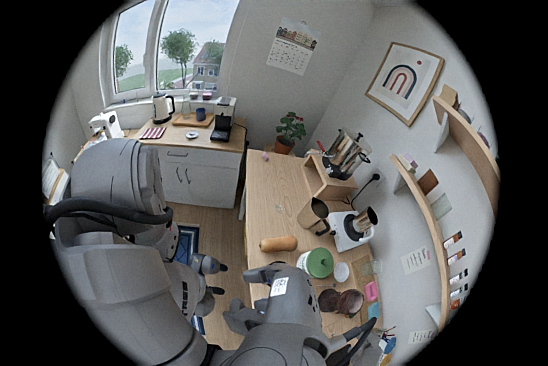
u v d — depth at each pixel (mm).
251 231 440
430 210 201
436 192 235
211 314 639
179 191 998
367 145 473
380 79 453
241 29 454
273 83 841
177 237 188
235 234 1231
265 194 561
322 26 447
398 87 355
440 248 106
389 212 472
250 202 514
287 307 63
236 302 107
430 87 168
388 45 288
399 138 432
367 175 643
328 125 1023
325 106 1018
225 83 790
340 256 456
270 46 602
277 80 824
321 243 479
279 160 737
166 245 146
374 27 289
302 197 612
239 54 627
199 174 867
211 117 910
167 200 1097
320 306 291
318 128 1169
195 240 1048
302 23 446
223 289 836
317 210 518
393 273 337
